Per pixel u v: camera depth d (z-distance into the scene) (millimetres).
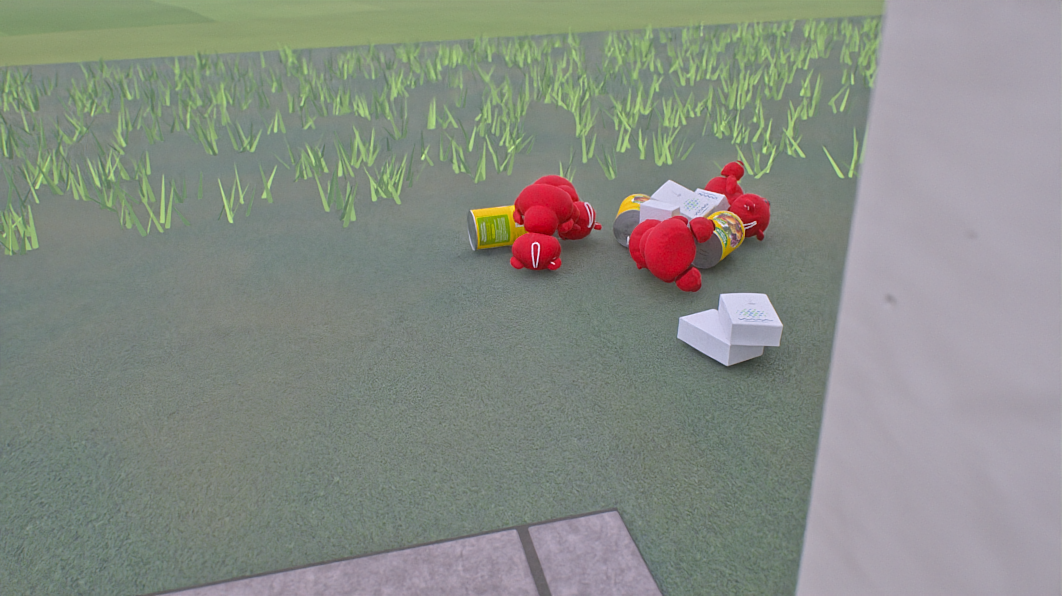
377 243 1546
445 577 707
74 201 1889
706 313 1115
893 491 351
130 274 1437
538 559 725
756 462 860
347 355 1120
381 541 764
